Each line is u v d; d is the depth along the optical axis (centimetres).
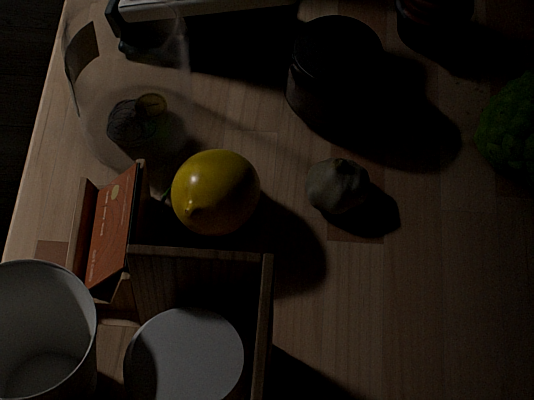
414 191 78.8
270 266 60.3
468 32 87.6
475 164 80.2
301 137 81.4
